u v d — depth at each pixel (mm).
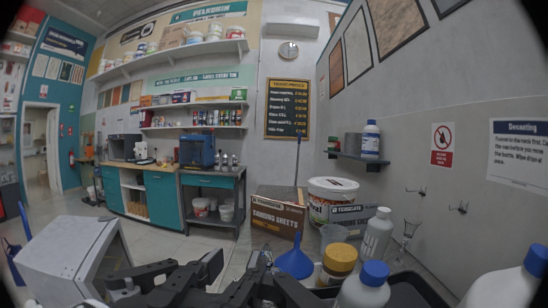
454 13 152
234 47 1984
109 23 1812
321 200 655
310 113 2200
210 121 2073
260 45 2057
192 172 1694
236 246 530
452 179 291
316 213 681
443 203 316
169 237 1747
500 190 121
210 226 2208
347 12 919
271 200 623
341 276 308
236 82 2167
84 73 2047
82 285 166
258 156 2283
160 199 1777
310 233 640
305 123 2202
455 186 277
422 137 429
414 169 470
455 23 170
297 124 2206
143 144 2052
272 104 2181
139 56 1888
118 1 1330
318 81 2051
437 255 287
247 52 2108
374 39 677
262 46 2093
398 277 296
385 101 684
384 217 405
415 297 225
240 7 1991
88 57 1983
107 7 1299
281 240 587
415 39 383
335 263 313
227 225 1815
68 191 1964
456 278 182
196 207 1905
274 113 2195
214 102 1968
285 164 2289
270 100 2175
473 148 217
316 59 2102
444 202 312
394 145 599
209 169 1843
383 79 675
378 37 629
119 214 1905
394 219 554
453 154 291
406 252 427
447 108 301
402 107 559
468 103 217
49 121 1513
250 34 2068
